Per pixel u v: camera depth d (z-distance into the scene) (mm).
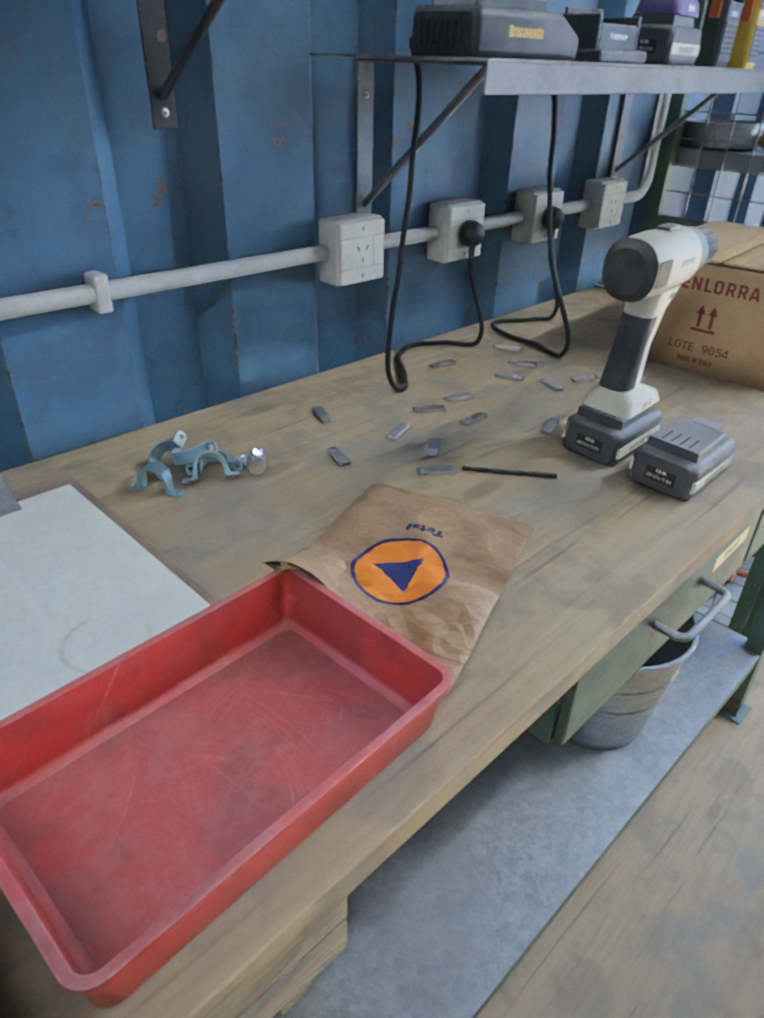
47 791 440
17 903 336
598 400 824
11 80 644
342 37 902
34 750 443
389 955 1022
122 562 637
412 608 595
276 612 567
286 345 991
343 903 942
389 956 1021
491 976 1003
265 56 803
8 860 396
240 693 512
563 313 1052
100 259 763
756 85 1091
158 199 818
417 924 1059
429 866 1136
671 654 1339
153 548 658
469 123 1120
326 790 393
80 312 770
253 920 381
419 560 650
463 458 835
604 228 1464
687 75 939
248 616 546
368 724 492
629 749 1344
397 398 979
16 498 717
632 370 794
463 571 644
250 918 382
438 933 1050
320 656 546
